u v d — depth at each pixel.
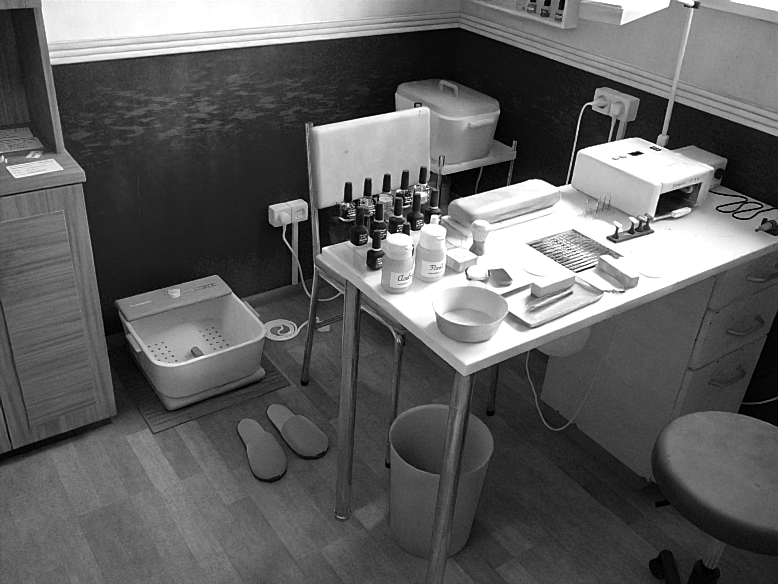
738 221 1.802
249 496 1.971
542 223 1.723
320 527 1.899
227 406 2.263
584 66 2.286
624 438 2.054
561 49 2.345
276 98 2.419
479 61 2.670
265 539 1.856
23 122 1.989
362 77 2.572
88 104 2.092
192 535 1.852
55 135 1.799
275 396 2.322
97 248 2.301
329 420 2.244
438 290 1.439
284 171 2.563
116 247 2.335
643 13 1.415
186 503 1.938
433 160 2.450
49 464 2.022
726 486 1.323
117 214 2.288
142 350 2.188
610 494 2.060
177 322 2.503
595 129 2.326
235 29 2.226
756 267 1.752
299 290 2.823
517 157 2.634
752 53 1.871
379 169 2.104
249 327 2.382
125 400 2.262
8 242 1.719
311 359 2.496
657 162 1.812
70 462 2.033
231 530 1.873
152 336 2.446
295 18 2.331
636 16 1.387
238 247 2.596
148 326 2.447
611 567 1.851
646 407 1.962
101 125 2.139
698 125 2.039
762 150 1.911
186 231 2.451
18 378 1.889
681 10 1.996
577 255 1.600
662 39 2.063
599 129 2.313
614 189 1.789
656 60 2.094
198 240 2.492
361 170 2.067
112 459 2.053
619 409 2.042
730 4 1.854
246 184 2.500
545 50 2.400
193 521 1.890
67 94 2.048
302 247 2.758
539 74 2.456
